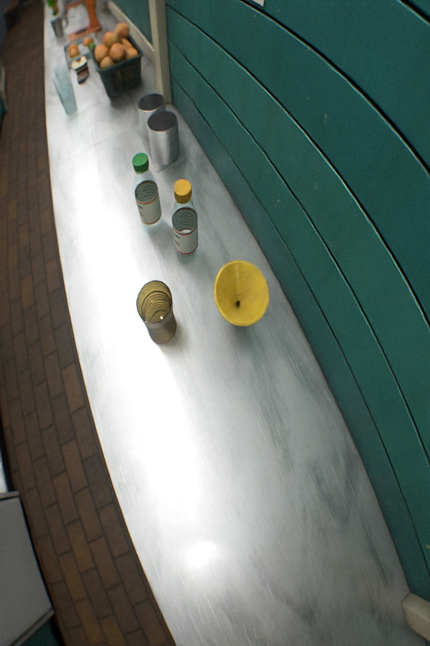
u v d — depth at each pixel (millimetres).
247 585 437
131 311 629
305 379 581
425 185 217
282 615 411
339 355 498
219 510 490
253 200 630
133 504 489
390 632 367
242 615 414
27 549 1051
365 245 343
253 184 600
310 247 480
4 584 775
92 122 892
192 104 750
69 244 694
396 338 334
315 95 321
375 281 346
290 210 499
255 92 448
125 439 533
